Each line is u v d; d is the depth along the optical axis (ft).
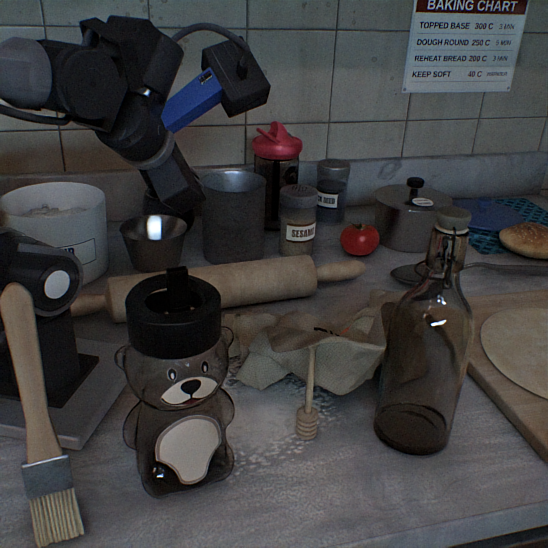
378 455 1.759
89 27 1.741
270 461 1.721
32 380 1.371
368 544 1.502
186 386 1.388
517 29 3.362
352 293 2.620
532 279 2.806
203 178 2.760
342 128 3.390
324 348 1.721
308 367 1.701
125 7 2.807
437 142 3.595
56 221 2.385
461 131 3.601
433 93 3.431
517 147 3.762
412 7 3.159
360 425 1.870
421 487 1.656
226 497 1.600
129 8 2.813
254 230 2.736
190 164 3.261
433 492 1.642
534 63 3.507
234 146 3.277
